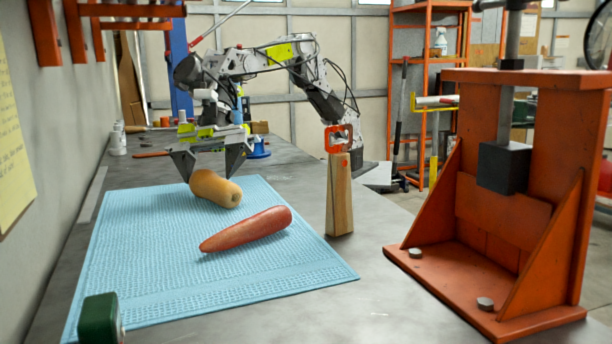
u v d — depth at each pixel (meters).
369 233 0.675
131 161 1.180
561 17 4.718
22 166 0.535
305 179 0.974
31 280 0.545
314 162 1.126
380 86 4.144
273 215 0.652
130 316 0.467
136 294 0.511
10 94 0.524
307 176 0.998
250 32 3.594
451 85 3.887
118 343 0.381
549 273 0.439
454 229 0.618
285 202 0.818
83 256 0.618
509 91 0.476
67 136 0.880
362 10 3.864
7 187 0.475
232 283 0.530
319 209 0.784
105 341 0.368
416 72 4.130
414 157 4.478
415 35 4.033
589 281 2.258
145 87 3.376
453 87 3.865
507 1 0.457
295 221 0.723
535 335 0.426
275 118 3.845
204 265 0.578
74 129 0.967
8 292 0.464
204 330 0.445
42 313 0.481
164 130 1.641
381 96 4.173
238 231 0.617
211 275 0.551
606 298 2.102
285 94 3.793
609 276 2.304
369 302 0.488
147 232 0.691
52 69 0.816
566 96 0.432
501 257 0.541
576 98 0.422
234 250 0.620
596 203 2.845
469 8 3.495
